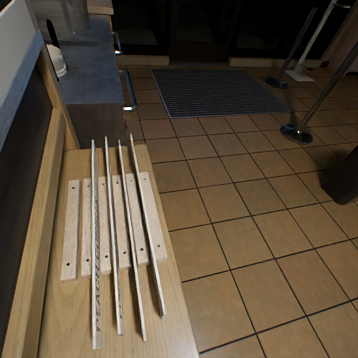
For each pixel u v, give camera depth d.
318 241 1.356
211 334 0.971
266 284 1.145
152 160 1.675
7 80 0.217
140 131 1.903
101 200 0.435
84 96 0.601
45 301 0.328
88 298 0.337
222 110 2.307
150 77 2.641
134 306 0.337
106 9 1.185
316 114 2.482
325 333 1.024
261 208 1.481
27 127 0.307
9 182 0.240
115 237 0.383
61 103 0.453
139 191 0.452
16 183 0.255
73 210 0.413
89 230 0.389
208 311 1.030
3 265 0.209
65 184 0.477
